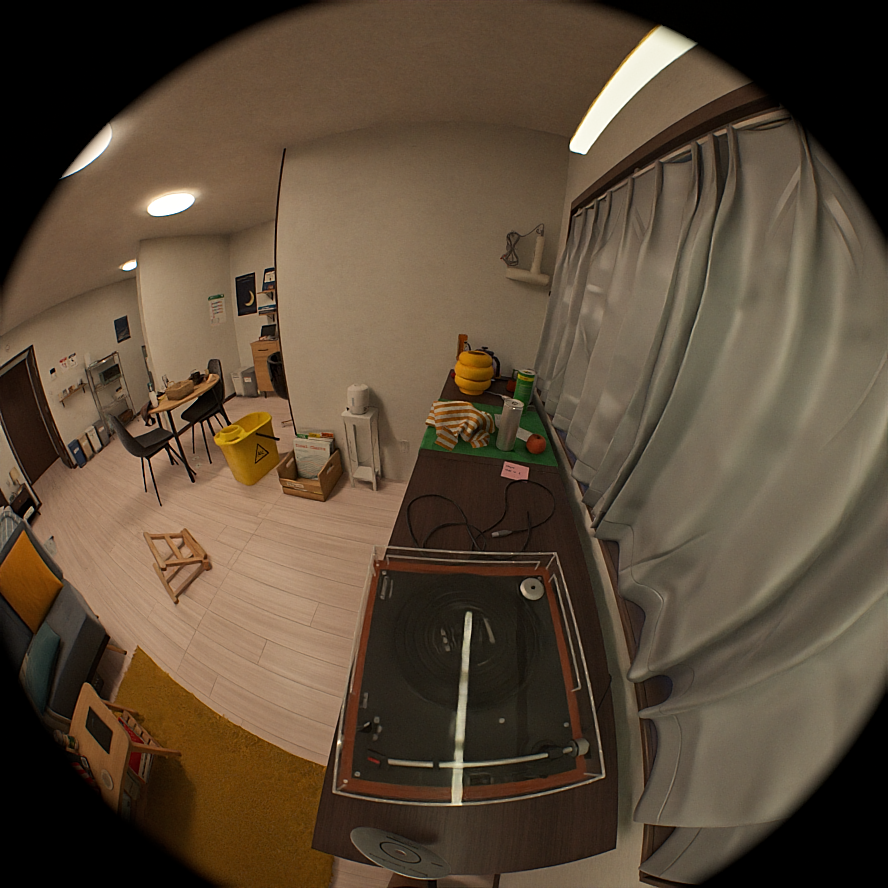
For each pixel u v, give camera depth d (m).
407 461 1.939
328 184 0.860
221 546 1.300
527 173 0.809
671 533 0.327
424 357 1.488
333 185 0.868
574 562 0.524
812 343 0.098
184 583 0.994
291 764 0.501
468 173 0.842
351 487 1.919
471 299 1.272
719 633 0.173
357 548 1.503
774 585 0.123
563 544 0.564
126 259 0.893
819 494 0.094
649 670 0.259
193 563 1.053
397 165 0.816
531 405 1.157
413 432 1.793
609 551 0.533
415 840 0.108
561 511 0.650
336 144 0.689
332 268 1.184
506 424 0.791
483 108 0.500
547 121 0.523
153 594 0.861
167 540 1.037
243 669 0.788
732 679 0.130
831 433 0.088
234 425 1.625
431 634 0.302
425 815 0.146
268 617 1.046
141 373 2.416
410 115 0.566
